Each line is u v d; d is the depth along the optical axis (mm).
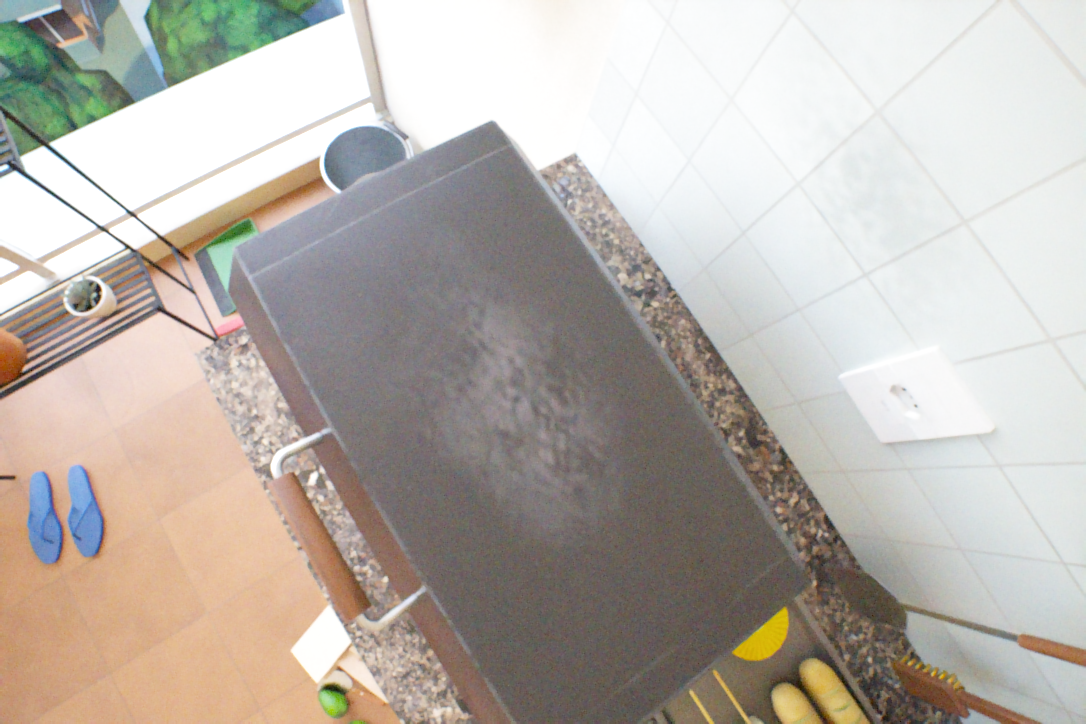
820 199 433
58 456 1385
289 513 345
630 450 386
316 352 375
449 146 427
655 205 657
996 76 276
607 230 735
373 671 572
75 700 1252
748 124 457
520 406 384
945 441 444
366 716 1334
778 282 535
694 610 364
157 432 1436
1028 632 462
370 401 372
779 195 471
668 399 398
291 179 1605
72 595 1309
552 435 382
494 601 351
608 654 351
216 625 1340
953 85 298
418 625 387
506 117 913
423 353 384
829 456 609
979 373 382
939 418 427
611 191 731
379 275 394
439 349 386
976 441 415
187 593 1349
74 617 1298
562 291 408
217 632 1337
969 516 460
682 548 374
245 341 640
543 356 394
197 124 1669
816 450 627
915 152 341
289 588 1387
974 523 459
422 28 1019
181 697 1288
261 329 401
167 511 1391
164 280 1537
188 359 1493
